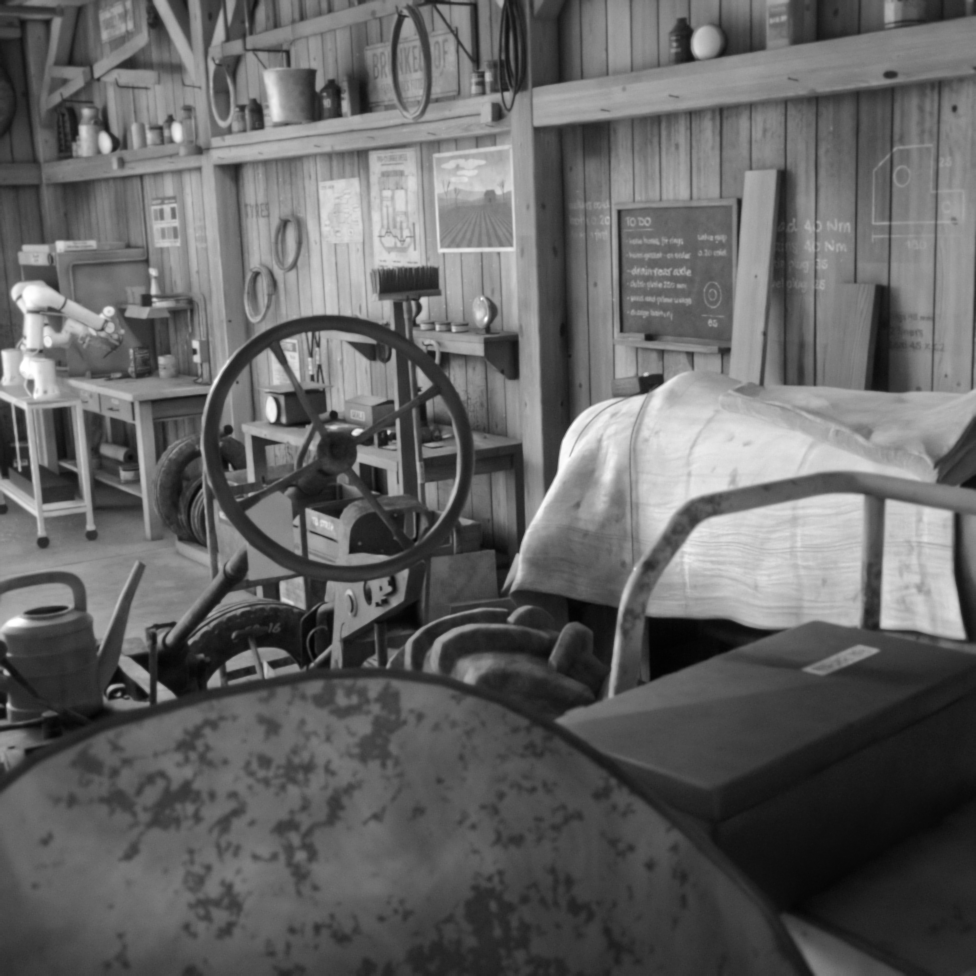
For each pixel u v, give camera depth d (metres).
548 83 5.335
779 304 4.588
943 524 2.564
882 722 1.263
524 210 5.434
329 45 6.792
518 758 1.112
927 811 1.338
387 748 1.116
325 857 1.090
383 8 5.988
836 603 2.786
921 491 1.544
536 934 1.091
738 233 4.687
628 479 3.292
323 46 6.842
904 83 3.994
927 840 1.316
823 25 4.282
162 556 7.798
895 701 1.278
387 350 6.749
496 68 5.528
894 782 1.291
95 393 8.567
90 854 0.989
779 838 1.173
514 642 2.455
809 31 4.329
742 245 4.618
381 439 5.818
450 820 1.119
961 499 1.501
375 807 1.109
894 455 2.656
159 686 3.432
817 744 1.195
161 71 8.527
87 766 0.998
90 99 9.599
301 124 6.857
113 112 9.279
